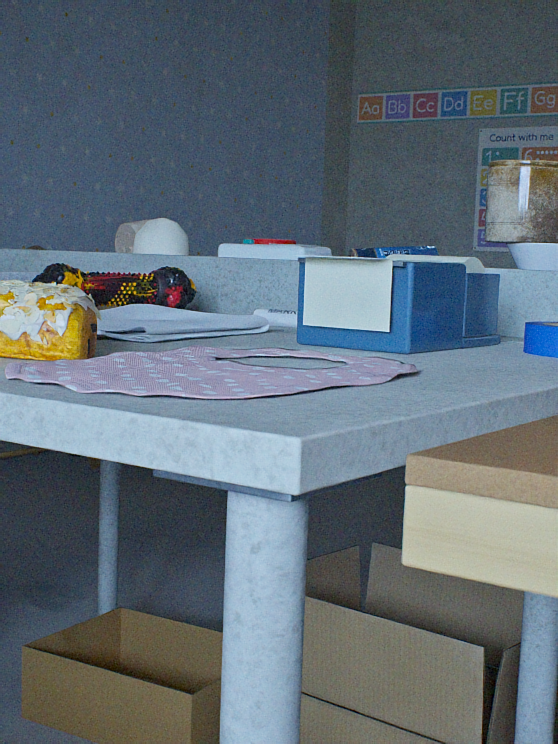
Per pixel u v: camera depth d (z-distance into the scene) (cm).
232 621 53.2
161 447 51.0
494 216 140.4
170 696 174.9
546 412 69.3
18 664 217.0
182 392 57.2
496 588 162.1
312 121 578.3
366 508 363.7
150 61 473.9
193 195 505.1
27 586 266.9
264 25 537.3
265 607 52.4
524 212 137.9
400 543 320.6
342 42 595.0
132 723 179.3
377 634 139.9
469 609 164.7
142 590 267.3
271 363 77.7
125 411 52.4
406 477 43.7
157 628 209.3
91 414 53.4
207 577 280.0
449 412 58.0
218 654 202.4
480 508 42.0
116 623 212.7
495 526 41.7
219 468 49.1
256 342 95.5
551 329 91.6
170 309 110.4
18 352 73.6
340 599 172.0
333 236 604.7
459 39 569.0
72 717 186.0
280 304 130.4
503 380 72.2
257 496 51.9
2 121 411.4
